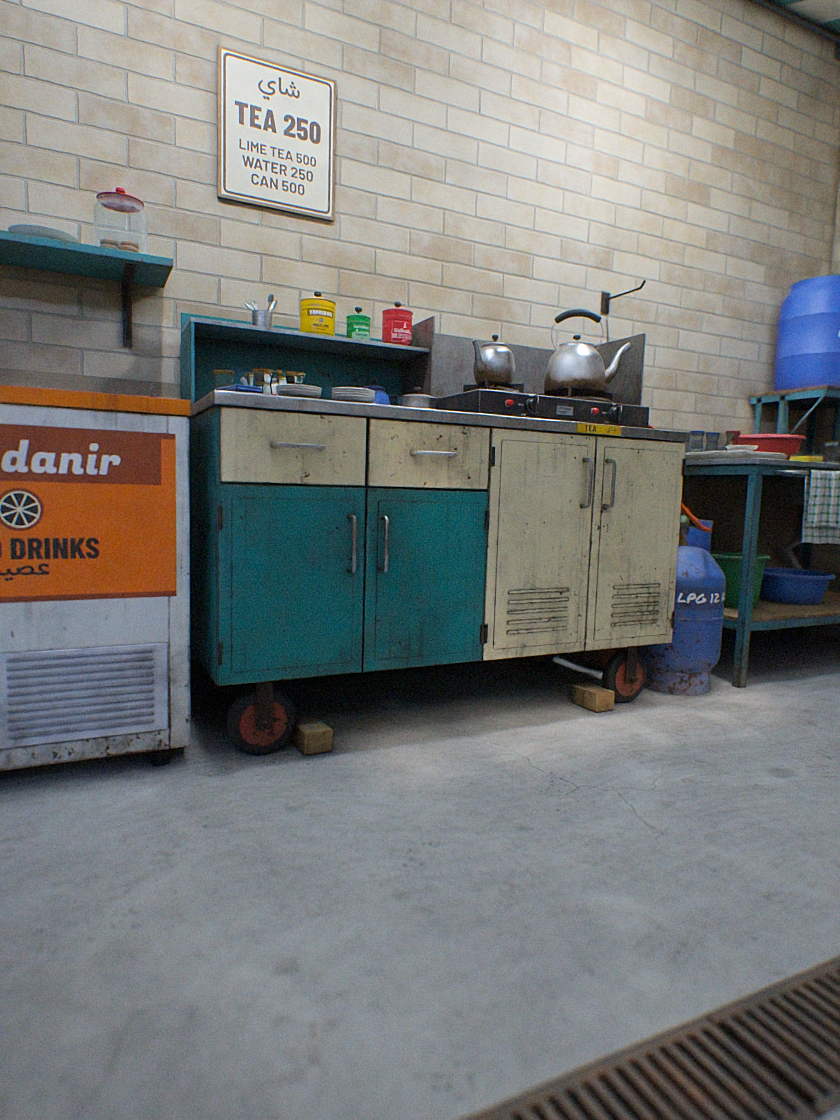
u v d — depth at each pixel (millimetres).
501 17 2393
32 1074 770
